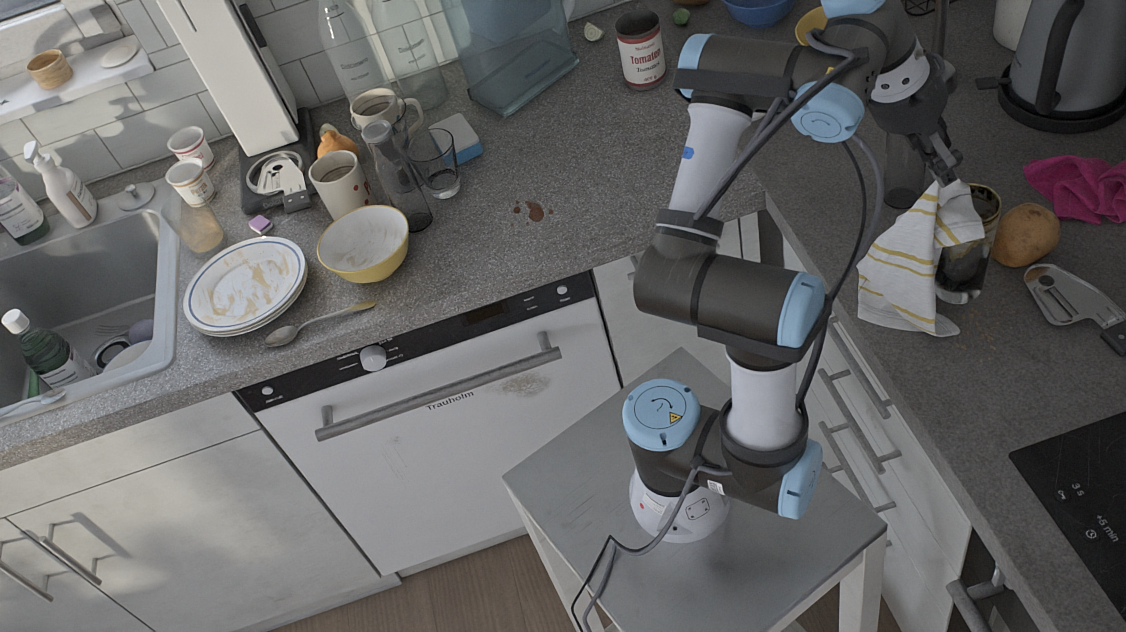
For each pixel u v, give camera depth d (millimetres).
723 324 879
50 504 1559
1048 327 1152
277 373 1422
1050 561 971
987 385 1118
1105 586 939
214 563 1792
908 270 1143
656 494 1138
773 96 863
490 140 1631
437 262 1458
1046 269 1193
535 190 1520
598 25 1791
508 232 1469
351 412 1588
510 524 1963
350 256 1483
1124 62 1297
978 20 1562
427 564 2134
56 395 1436
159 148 1795
